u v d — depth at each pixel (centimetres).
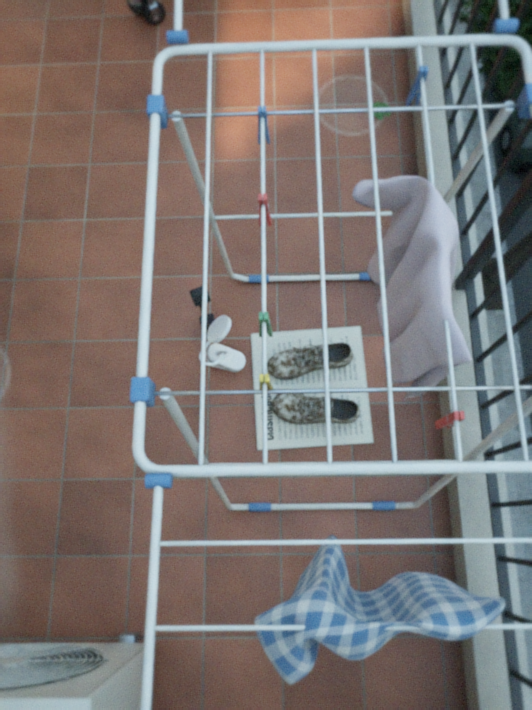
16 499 157.1
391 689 141.6
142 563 151.5
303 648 62.7
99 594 149.8
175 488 156.6
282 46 84.8
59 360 167.7
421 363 82.9
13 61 198.0
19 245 178.4
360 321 168.1
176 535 153.2
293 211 178.7
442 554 149.8
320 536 152.0
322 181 181.2
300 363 159.1
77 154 186.9
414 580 75.9
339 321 168.3
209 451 159.1
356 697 141.3
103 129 189.2
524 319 115.8
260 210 79.4
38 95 193.7
